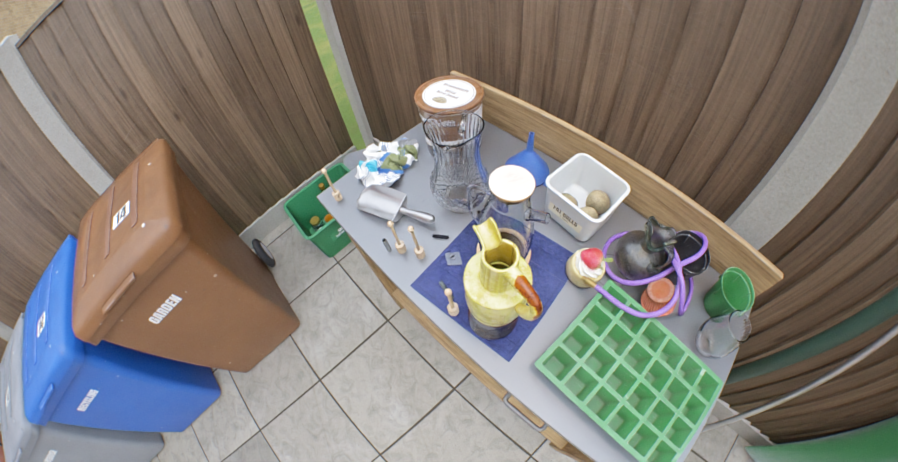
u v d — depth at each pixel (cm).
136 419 72.8
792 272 45.3
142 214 60.6
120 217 61.6
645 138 63.4
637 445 39.7
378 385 127.3
